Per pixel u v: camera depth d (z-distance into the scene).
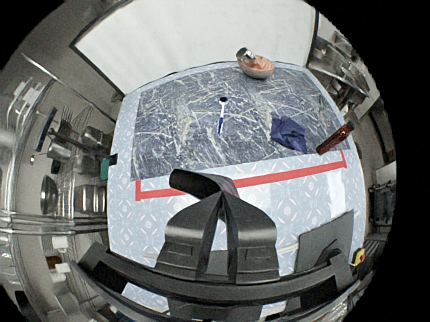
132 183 0.513
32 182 0.469
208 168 0.423
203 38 0.373
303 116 0.331
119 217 0.502
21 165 0.353
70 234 0.449
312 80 0.314
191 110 0.497
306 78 0.331
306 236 0.243
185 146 0.468
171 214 0.431
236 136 0.414
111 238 0.497
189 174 0.257
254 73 0.381
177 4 0.157
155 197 0.464
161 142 0.507
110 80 0.545
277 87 0.391
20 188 0.337
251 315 0.219
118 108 1.390
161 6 0.160
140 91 0.664
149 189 0.479
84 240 0.784
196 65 0.562
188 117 0.493
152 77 0.624
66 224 0.444
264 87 0.413
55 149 0.457
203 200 0.092
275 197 0.334
